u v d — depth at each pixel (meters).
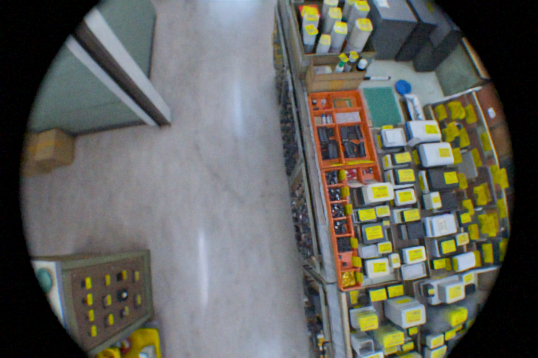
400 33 0.749
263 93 1.703
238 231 1.488
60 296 0.680
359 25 0.663
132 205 1.522
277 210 1.517
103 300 0.937
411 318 0.577
